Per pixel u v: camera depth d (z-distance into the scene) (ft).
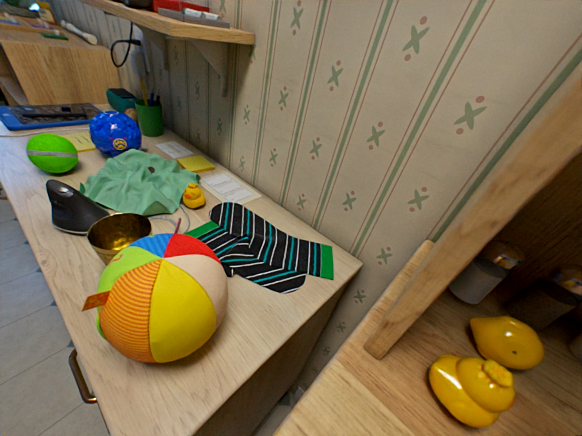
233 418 1.465
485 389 0.643
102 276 0.917
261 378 1.445
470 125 1.089
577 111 0.368
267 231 1.799
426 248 1.294
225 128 2.246
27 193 1.735
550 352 0.935
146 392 0.974
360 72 1.315
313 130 1.633
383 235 1.550
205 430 1.142
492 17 0.952
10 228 4.530
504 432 0.715
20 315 3.437
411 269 1.156
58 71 3.006
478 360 0.691
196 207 1.864
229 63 1.936
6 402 2.771
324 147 1.621
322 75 1.461
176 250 0.976
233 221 1.825
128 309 0.822
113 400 0.943
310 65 1.490
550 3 0.867
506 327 0.810
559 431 0.744
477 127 1.076
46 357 3.108
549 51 0.896
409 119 1.236
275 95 1.743
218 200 2.009
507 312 1.023
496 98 1.010
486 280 0.959
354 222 1.663
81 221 1.487
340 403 0.697
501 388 0.639
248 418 1.872
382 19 1.174
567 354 0.941
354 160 1.510
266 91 1.784
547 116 0.387
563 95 0.374
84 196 1.523
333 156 1.599
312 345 2.339
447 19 1.030
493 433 0.708
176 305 0.846
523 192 0.431
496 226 0.471
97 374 0.997
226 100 2.107
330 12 1.316
